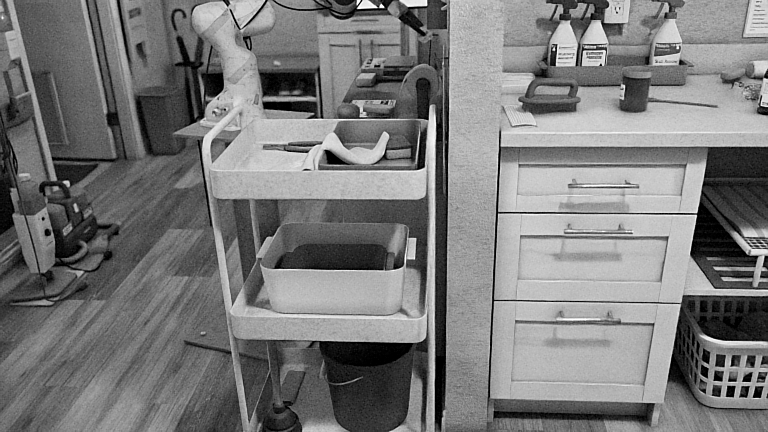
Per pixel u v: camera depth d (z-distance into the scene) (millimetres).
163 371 2310
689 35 2080
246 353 2369
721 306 2343
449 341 1871
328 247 1918
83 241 3189
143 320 2605
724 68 2094
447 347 1880
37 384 2262
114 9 3972
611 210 1708
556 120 1693
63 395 2206
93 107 4158
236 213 2336
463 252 1754
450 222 1721
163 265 3012
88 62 4039
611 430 1996
